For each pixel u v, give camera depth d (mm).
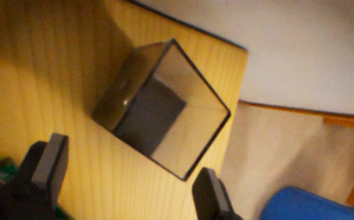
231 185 1712
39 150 102
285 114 1679
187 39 227
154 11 214
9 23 163
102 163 237
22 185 79
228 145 1523
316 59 269
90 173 235
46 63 181
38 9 167
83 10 179
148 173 270
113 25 192
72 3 174
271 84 517
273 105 1206
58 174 100
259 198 1971
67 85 193
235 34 233
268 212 2025
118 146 238
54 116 198
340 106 713
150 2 196
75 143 216
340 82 371
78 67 192
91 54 193
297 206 1874
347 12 156
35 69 179
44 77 184
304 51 248
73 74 192
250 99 1118
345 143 2328
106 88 209
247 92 800
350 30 182
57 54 182
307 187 2323
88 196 245
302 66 311
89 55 192
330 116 981
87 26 184
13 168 190
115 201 264
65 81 191
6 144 190
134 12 196
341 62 265
